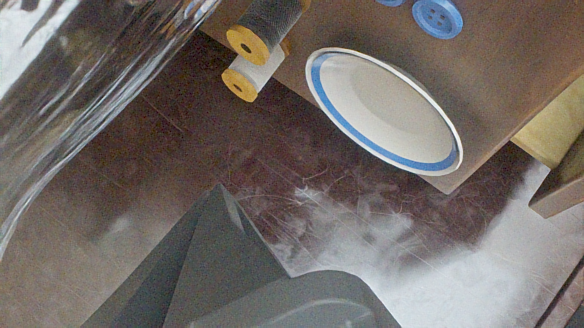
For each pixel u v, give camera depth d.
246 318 0.068
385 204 0.453
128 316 0.102
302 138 0.464
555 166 0.352
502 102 0.259
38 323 0.481
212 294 0.078
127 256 0.475
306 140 0.463
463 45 0.242
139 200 0.477
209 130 0.474
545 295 0.434
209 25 0.408
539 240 0.437
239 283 0.075
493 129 0.285
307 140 0.463
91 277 0.478
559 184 0.323
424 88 0.287
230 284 0.077
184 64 0.480
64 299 0.479
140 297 0.106
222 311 0.071
